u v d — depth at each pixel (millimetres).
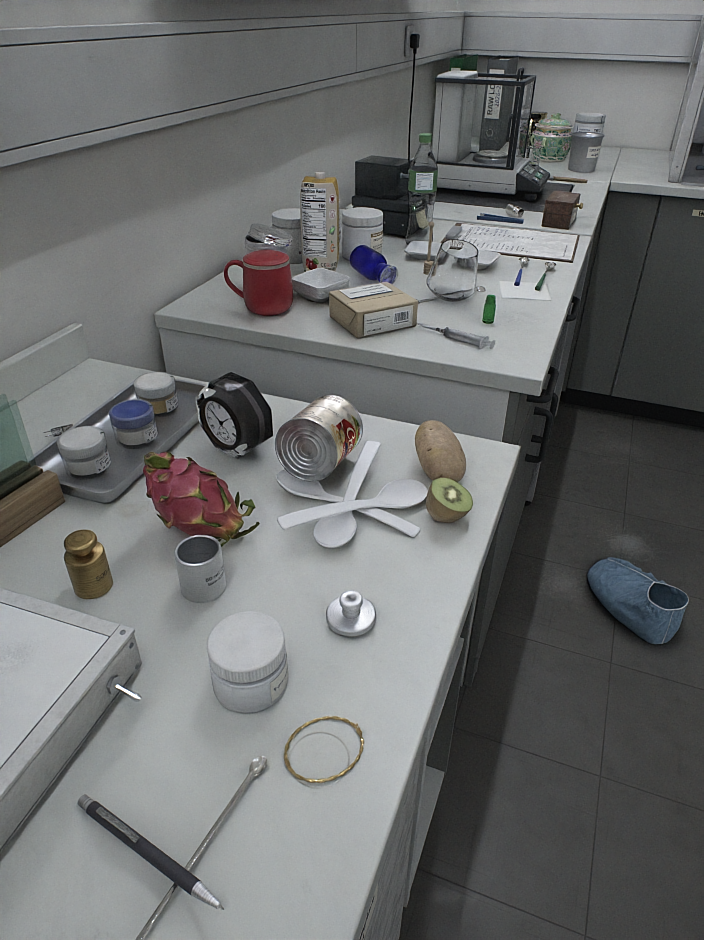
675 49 2519
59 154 1011
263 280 1215
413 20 2174
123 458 866
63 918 436
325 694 579
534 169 2071
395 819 498
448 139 2004
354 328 1181
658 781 1460
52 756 496
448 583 690
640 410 2733
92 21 1015
